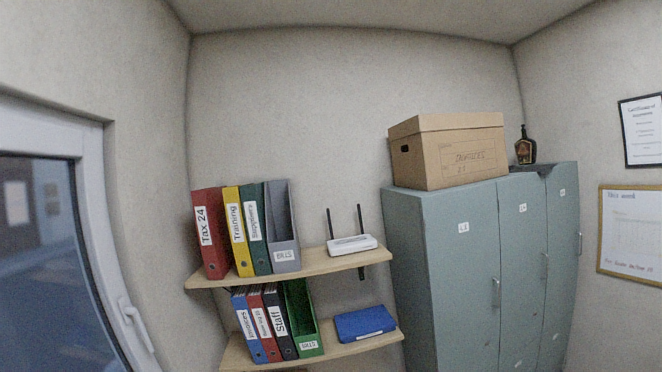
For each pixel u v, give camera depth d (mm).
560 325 988
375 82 1169
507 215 857
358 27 1156
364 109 1140
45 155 177
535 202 920
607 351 873
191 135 845
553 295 958
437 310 727
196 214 634
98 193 322
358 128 1124
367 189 1118
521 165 1272
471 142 895
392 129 1053
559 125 1282
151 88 565
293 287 944
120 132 410
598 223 1064
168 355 375
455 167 861
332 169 1068
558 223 978
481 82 1411
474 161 894
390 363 1077
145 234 471
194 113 854
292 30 1035
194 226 812
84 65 258
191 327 555
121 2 342
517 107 1511
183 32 762
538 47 1333
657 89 726
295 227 892
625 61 850
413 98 1236
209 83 884
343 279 1041
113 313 268
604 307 963
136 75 474
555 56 1232
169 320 453
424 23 1197
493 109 1428
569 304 1017
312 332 874
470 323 772
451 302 748
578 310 1125
